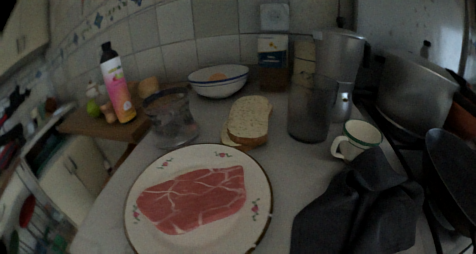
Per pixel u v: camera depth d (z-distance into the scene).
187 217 0.155
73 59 0.527
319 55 0.268
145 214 0.151
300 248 0.140
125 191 0.193
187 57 0.517
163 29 0.457
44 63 0.512
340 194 0.165
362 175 0.168
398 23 0.306
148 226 0.148
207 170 0.209
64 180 0.605
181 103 0.242
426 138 0.206
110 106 0.340
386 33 0.338
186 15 0.427
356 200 0.166
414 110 0.247
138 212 0.158
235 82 0.376
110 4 0.373
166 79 0.576
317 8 0.374
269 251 0.141
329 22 0.392
